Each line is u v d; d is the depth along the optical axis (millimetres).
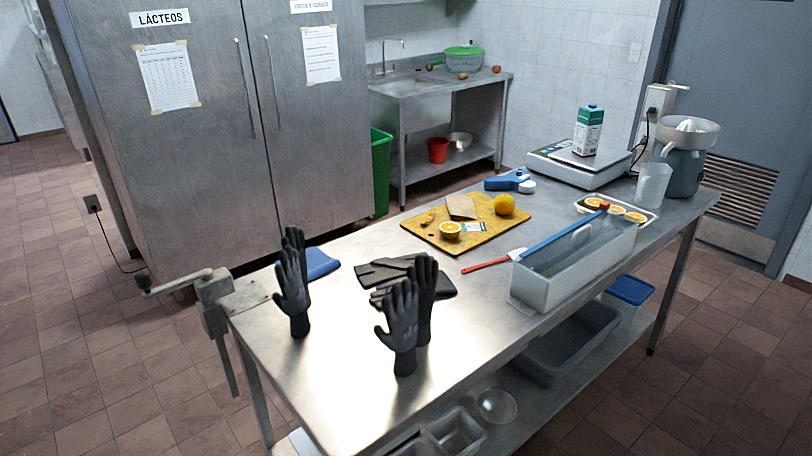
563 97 3536
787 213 2740
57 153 4888
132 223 2644
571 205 1752
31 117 5224
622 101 3190
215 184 2429
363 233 1593
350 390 1012
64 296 2757
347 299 1284
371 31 3603
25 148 5044
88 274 2952
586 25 3209
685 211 1700
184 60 2110
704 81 2856
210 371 2237
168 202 2309
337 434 917
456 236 1521
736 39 2655
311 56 2496
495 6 3740
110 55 1924
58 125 5416
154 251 2357
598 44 3188
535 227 1613
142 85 2041
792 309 2565
